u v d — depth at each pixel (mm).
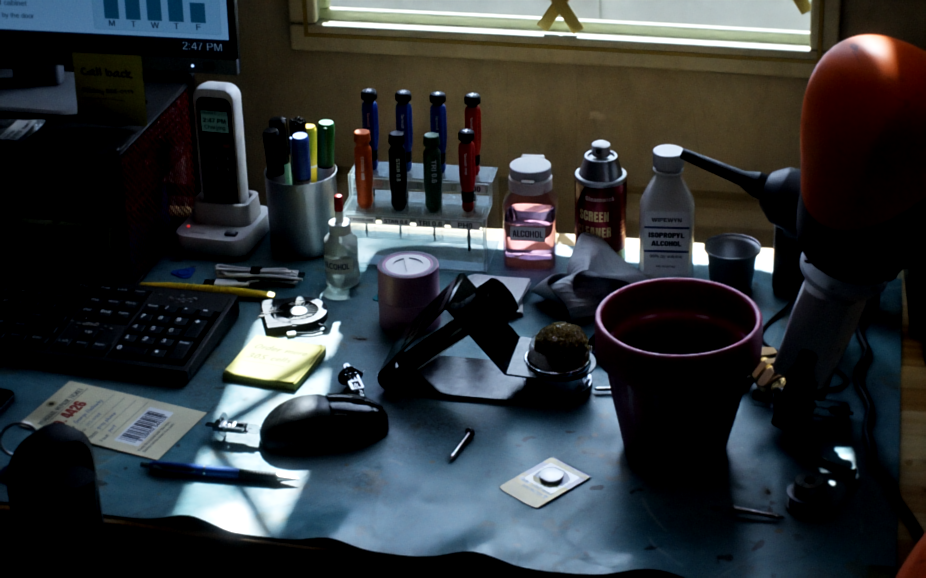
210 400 1699
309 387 1716
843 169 1384
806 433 1616
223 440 1636
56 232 2032
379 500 1543
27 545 1355
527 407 1673
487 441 1623
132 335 1770
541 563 1455
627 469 1575
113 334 1781
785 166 2131
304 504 1541
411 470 1584
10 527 1553
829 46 2046
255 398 1701
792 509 1506
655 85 2126
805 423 1589
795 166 2128
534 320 1822
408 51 2164
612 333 1599
